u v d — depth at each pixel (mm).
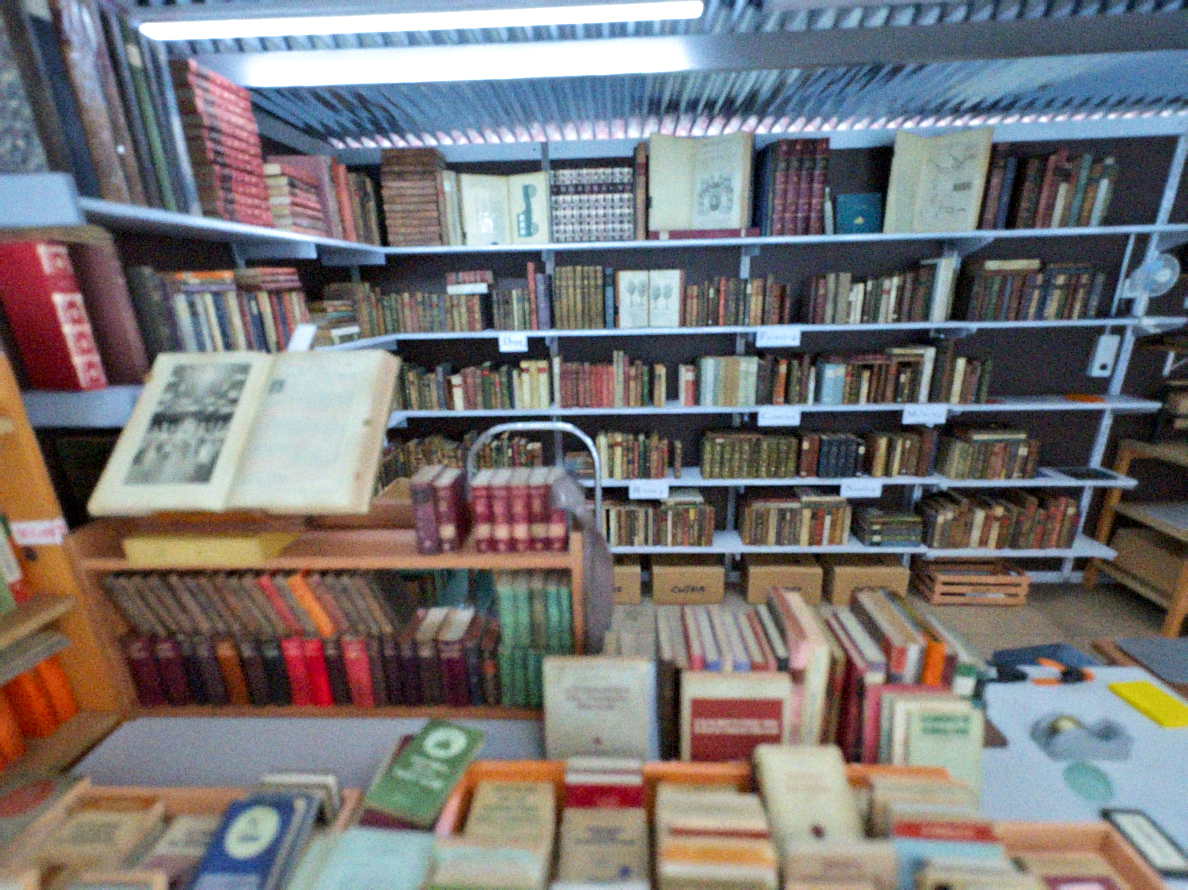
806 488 3015
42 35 1069
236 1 1452
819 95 2155
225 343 1547
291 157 2077
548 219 2545
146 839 918
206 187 1534
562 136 2588
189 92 1475
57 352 1229
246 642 1202
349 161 2688
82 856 856
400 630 1192
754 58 1653
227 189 1583
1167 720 1182
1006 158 2395
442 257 2809
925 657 1028
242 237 1764
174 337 1372
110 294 1270
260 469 1105
